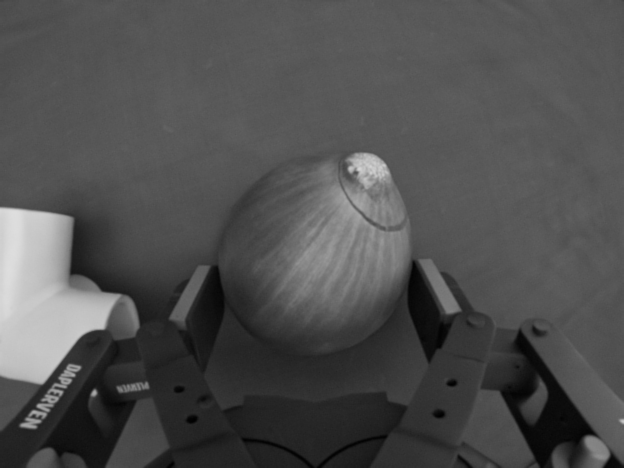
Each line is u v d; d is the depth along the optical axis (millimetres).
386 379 179
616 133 205
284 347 122
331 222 105
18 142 164
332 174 110
